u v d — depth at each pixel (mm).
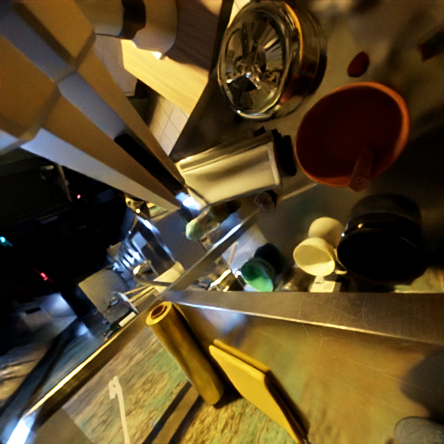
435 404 117
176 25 474
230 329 286
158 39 484
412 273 300
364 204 357
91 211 5157
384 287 414
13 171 2504
